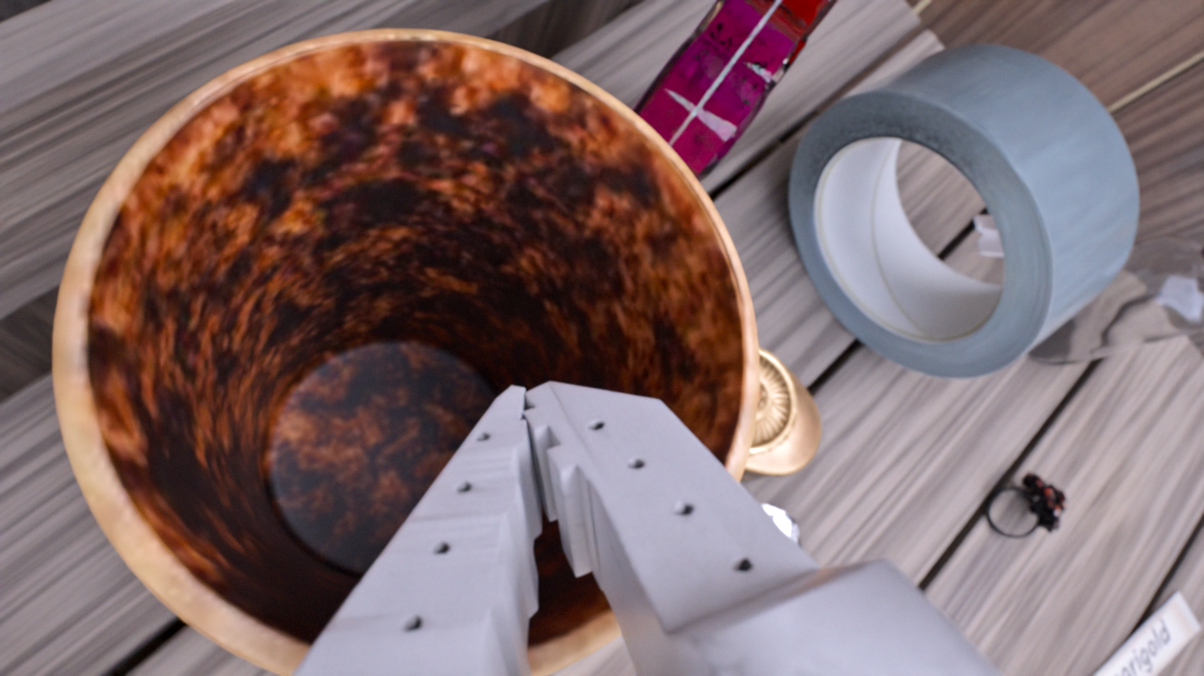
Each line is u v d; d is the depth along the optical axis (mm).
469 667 71
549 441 104
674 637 67
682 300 139
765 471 274
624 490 89
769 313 325
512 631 81
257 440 221
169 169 108
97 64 182
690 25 350
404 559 83
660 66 339
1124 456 364
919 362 306
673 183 130
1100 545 348
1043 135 241
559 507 101
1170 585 355
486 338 234
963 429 341
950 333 291
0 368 401
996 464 341
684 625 71
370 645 74
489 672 73
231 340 161
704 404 131
